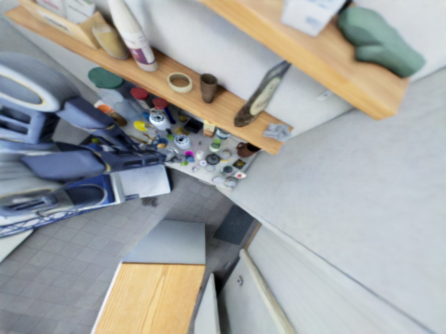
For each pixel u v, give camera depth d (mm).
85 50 364
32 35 644
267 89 284
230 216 1666
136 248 874
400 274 118
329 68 162
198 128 774
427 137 167
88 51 365
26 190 164
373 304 120
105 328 668
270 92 310
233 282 1399
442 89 189
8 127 274
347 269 149
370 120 263
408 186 152
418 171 153
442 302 95
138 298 716
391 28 166
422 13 176
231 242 1633
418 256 116
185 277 782
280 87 368
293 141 521
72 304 1217
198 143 781
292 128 506
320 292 804
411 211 137
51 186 187
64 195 392
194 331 1327
